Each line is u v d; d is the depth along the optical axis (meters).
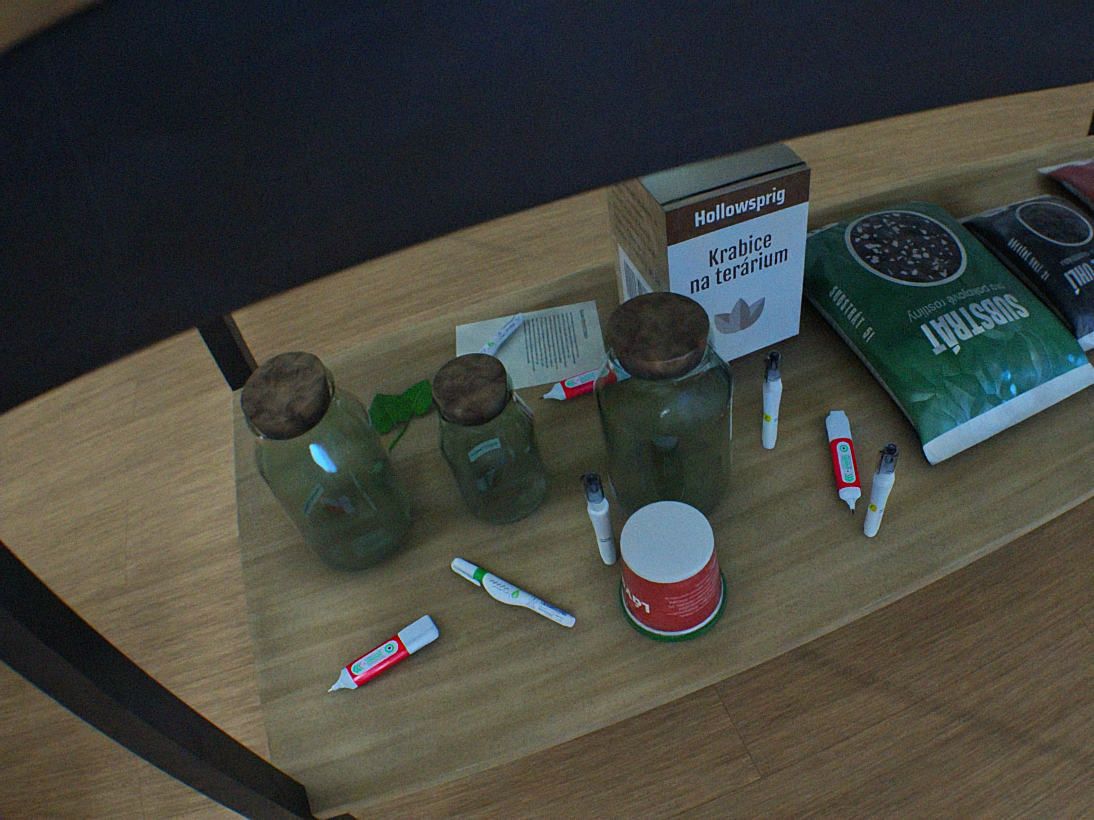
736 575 0.764
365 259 0.281
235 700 0.880
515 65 0.255
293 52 0.215
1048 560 1.006
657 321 0.677
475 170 0.277
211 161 0.226
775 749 0.860
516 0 0.238
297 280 0.273
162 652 0.917
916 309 0.886
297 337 1.321
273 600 0.741
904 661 0.925
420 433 0.885
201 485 1.109
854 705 0.891
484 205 0.289
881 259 0.940
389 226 0.276
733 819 0.806
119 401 1.232
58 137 0.189
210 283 0.255
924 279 0.916
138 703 0.393
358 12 0.217
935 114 1.764
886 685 0.906
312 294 1.396
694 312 0.683
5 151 0.180
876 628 0.956
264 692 0.673
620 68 0.273
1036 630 0.940
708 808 0.815
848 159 1.628
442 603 0.745
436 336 0.988
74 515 1.063
